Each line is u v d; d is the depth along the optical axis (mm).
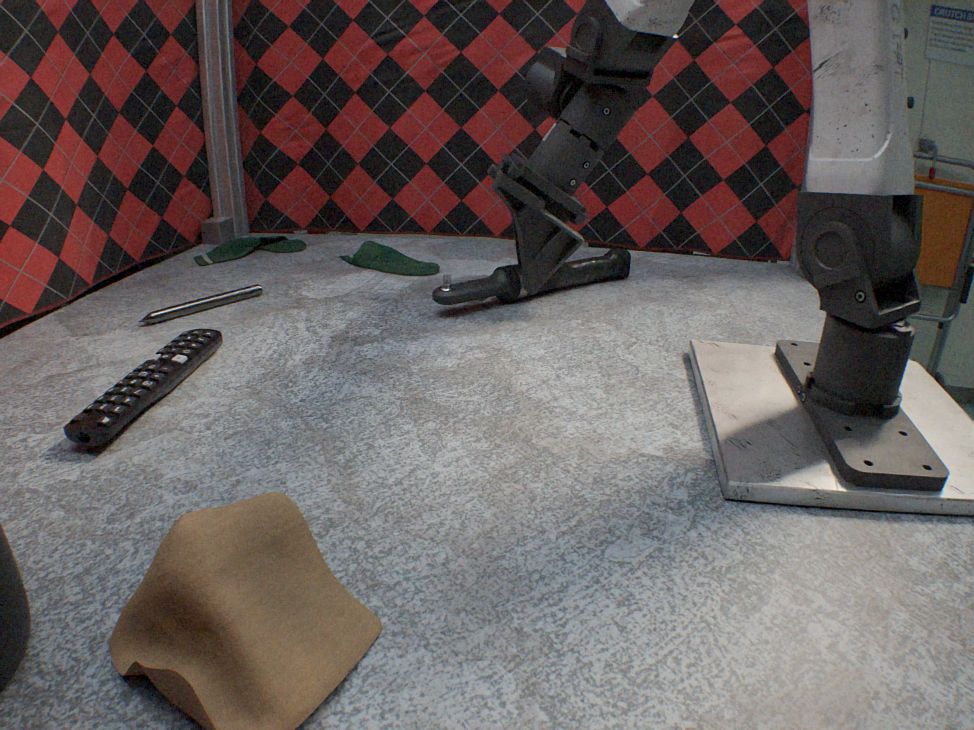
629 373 476
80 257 669
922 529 292
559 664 230
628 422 406
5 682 191
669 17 459
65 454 356
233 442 378
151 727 192
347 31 803
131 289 683
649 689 217
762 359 471
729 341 539
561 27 747
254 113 871
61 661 212
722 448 352
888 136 313
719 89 746
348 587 267
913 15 1651
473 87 810
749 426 375
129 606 217
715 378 439
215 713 195
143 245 796
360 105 844
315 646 217
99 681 207
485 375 471
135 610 214
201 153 857
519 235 570
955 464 326
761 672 220
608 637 242
